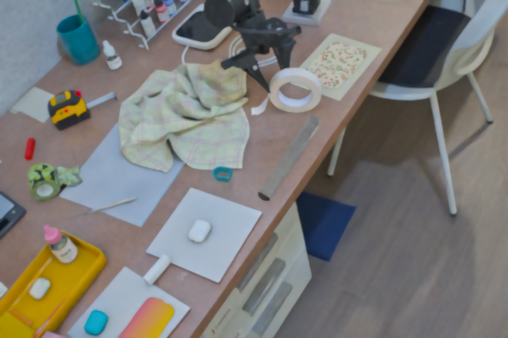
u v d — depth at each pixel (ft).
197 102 3.855
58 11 4.524
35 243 3.463
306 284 5.522
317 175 6.494
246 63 3.434
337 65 3.961
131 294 3.078
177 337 2.896
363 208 6.097
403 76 5.075
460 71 4.613
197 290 3.052
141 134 3.686
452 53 4.218
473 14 5.373
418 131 6.625
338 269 5.693
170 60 4.360
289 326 5.403
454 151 6.342
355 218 6.036
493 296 5.179
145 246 3.298
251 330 4.738
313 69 3.979
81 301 3.136
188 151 3.687
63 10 4.563
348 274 5.636
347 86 3.822
